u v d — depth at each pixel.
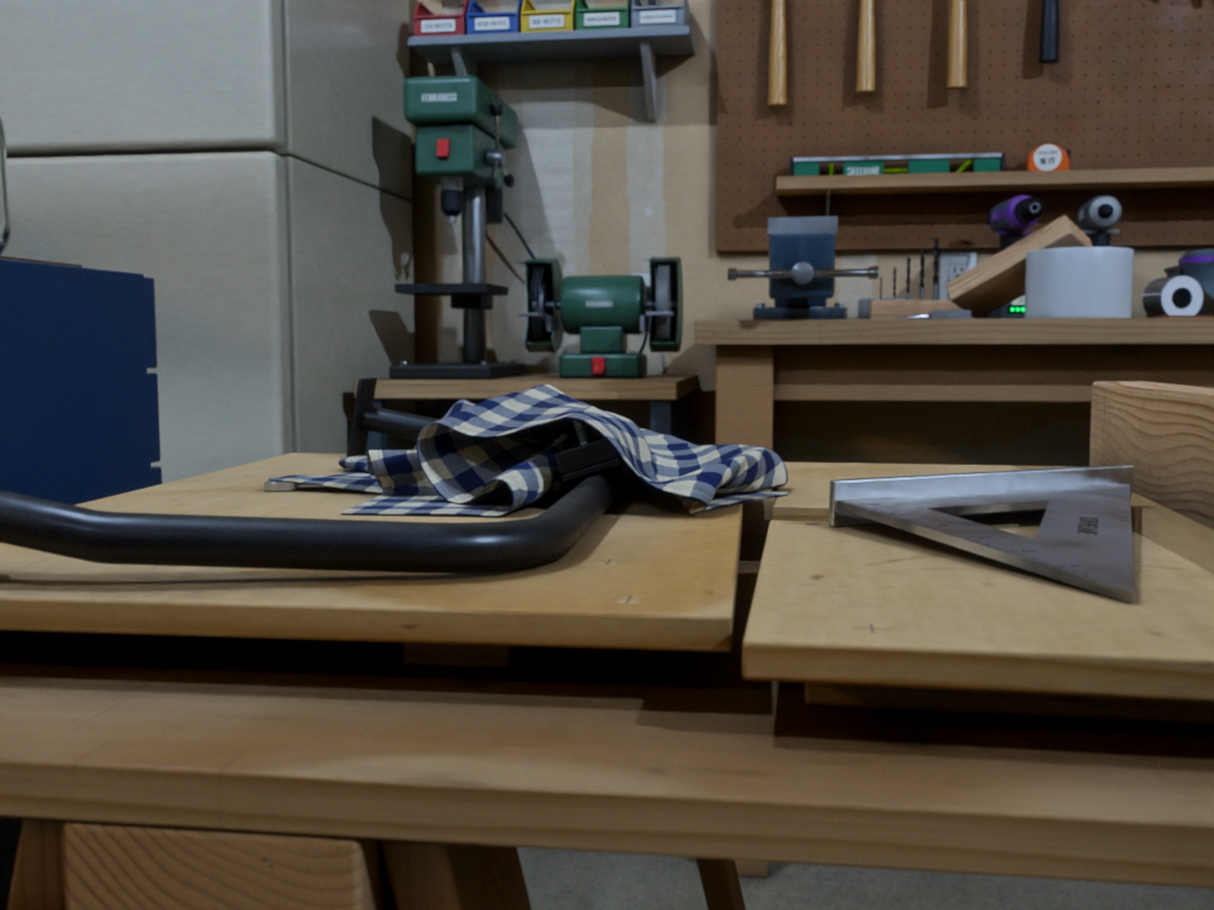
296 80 1.882
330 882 0.327
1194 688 0.327
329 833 0.326
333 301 2.049
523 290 2.511
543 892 1.886
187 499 0.661
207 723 0.370
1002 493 0.581
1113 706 0.369
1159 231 2.300
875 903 1.847
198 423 1.855
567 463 0.613
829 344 1.806
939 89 2.335
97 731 0.362
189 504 0.641
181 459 1.864
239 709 0.384
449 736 0.357
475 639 0.389
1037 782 0.319
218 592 0.415
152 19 1.807
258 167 1.804
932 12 2.324
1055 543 0.467
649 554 0.487
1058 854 0.298
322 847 0.327
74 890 0.339
